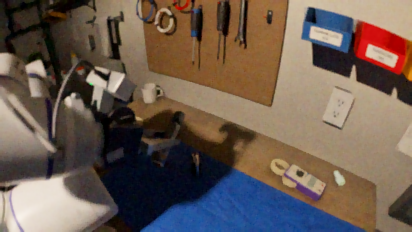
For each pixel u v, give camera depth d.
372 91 0.421
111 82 0.206
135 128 0.256
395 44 0.266
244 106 0.756
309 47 0.484
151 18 0.753
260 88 0.650
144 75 1.037
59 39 1.617
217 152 0.690
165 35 0.765
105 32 0.884
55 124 0.151
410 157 0.405
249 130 0.787
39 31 1.587
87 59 1.395
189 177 0.604
